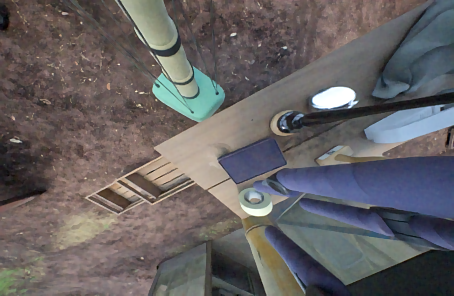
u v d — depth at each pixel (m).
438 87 0.172
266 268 0.140
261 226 0.192
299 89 0.147
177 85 0.569
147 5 0.231
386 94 0.150
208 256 1.337
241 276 1.950
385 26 0.135
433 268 0.083
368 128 0.174
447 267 0.081
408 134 0.147
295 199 1.220
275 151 0.161
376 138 0.168
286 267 0.134
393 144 0.199
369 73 0.151
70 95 0.817
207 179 0.177
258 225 0.196
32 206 1.066
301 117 0.119
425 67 0.128
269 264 0.141
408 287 0.081
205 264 1.399
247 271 1.914
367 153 0.199
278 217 1.263
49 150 0.922
